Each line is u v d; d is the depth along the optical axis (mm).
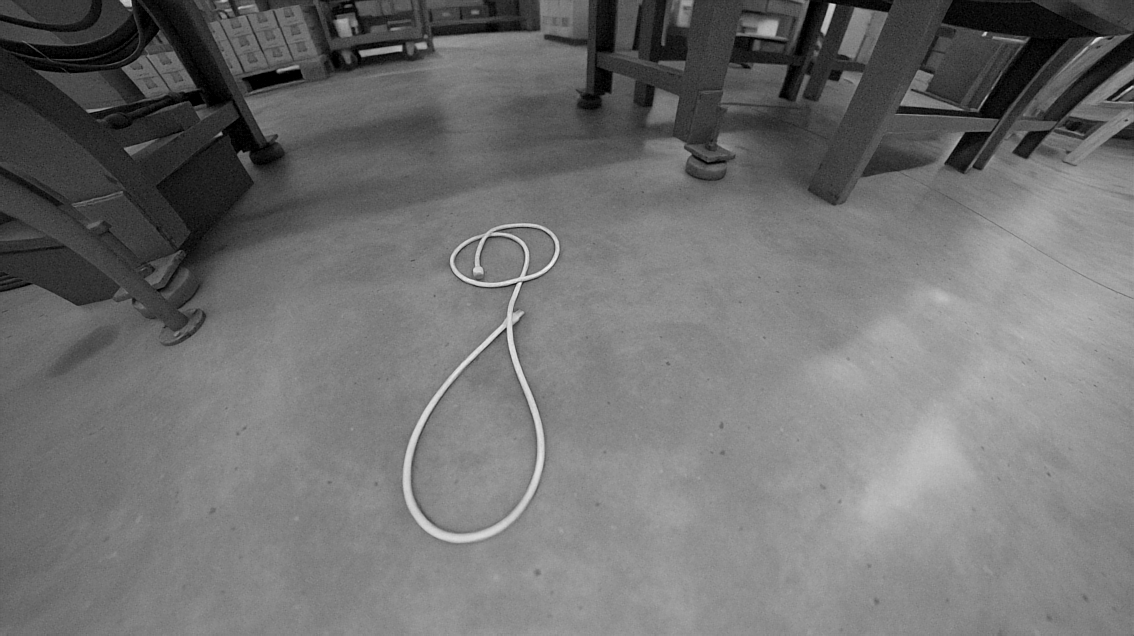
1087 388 350
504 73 1725
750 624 213
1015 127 923
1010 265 563
